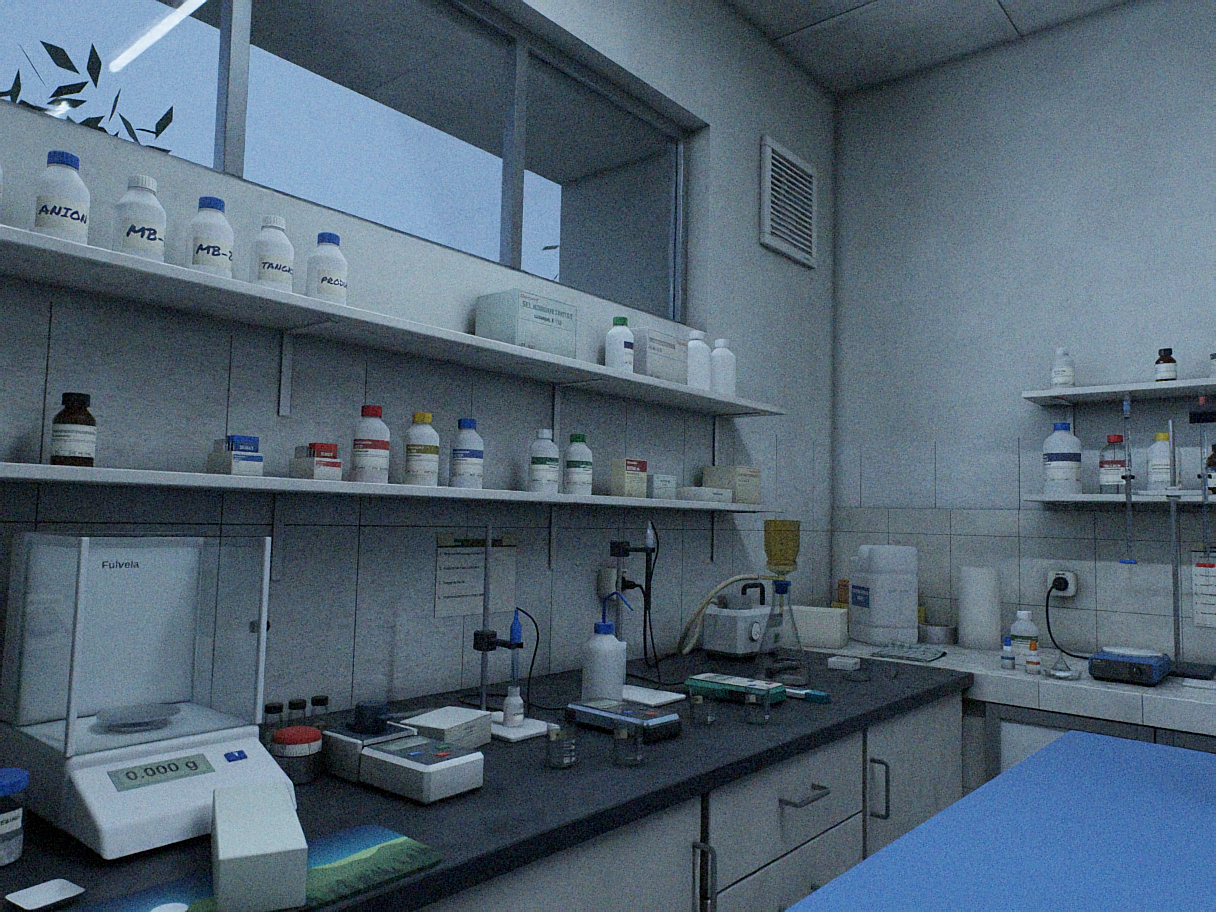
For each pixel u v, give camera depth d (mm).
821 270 2967
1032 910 948
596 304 2051
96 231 1224
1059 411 2546
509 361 1664
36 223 1074
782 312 2748
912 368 2839
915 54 2800
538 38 2026
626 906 1079
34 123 1171
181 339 1309
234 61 1459
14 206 1150
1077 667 2169
